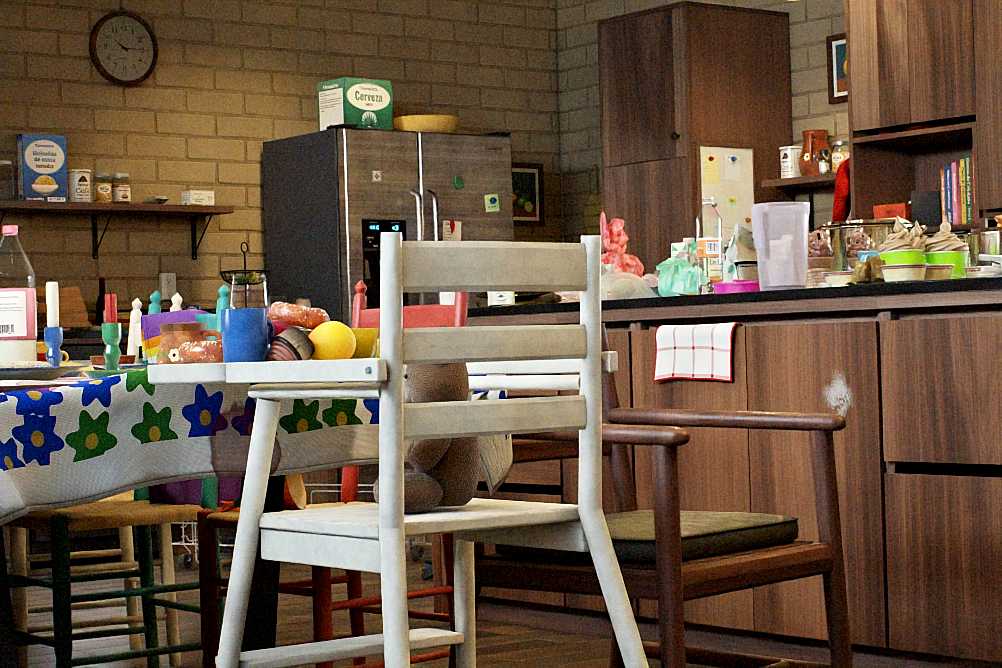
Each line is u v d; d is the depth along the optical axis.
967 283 4.447
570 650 5.283
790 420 3.879
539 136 10.144
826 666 3.875
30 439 3.004
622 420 4.126
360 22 9.492
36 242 8.458
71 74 8.575
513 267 2.743
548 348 2.793
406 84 9.647
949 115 7.455
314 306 8.780
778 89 8.895
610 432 3.512
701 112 8.605
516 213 10.030
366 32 9.513
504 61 10.017
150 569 4.962
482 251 2.714
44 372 3.329
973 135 7.369
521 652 5.274
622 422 4.131
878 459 4.632
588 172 10.060
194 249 8.913
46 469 3.032
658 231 8.726
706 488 5.086
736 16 8.746
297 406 3.285
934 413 4.500
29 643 4.806
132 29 8.736
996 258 4.671
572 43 10.136
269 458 2.892
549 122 10.185
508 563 3.693
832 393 4.740
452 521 2.731
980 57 7.337
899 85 7.642
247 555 2.892
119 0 8.724
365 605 4.247
